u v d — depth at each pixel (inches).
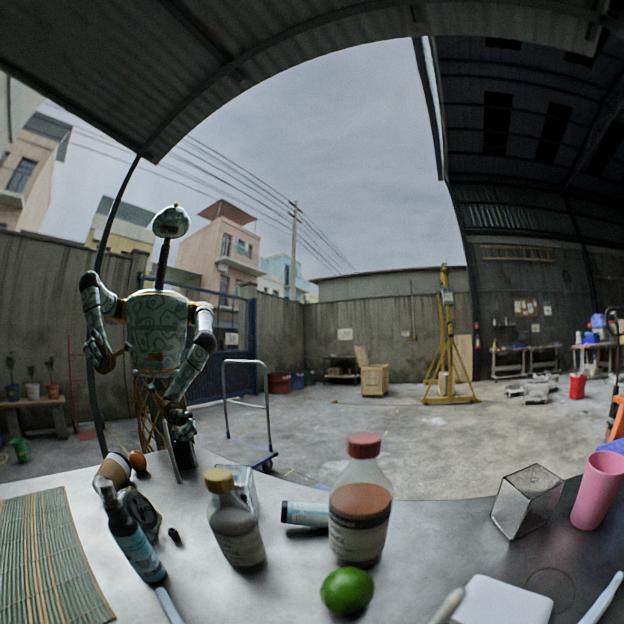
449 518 9.41
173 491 11.31
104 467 7.95
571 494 5.70
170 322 24.97
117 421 77.20
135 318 21.69
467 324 216.15
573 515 3.92
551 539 3.77
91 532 3.47
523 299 187.46
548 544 3.61
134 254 93.14
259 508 11.95
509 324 195.66
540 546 3.83
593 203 116.56
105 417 72.06
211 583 4.50
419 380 234.62
